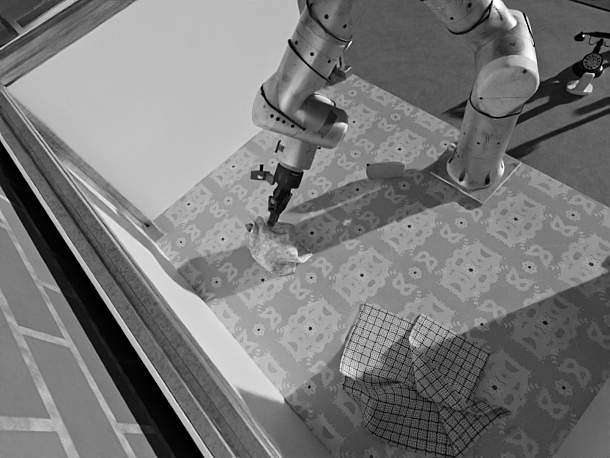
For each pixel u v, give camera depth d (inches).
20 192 25.26
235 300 43.67
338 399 36.62
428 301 39.50
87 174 40.08
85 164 38.93
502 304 37.99
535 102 85.59
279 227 42.66
